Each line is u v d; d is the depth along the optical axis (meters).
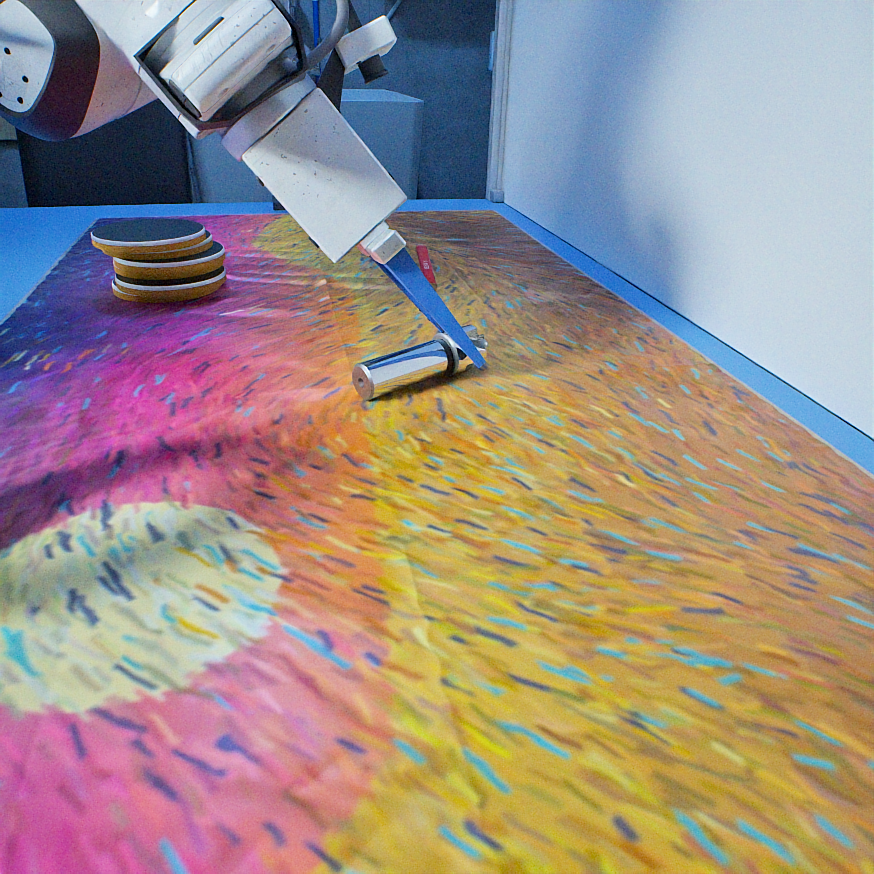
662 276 0.683
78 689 0.257
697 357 0.562
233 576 0.315
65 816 0.214
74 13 0.385
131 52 0.400
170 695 0.256
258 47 0.354
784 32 0.493
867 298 0.444
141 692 0.257
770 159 0.520
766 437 0.445
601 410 0.473
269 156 0.421
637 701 0.260
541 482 0.392
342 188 0.435
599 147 0.789
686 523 0.360
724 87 0.565
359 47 0.425
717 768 0.235
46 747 0.235
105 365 0.518
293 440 0.426
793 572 0.328
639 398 0.491
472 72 2.247
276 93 0.409
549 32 0.897
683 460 0.417
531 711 0.255
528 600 0.307
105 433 0.428
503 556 0.333
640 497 0.381
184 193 1.581
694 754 0.240
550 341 0.584
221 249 0.671
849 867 0.206
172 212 1.005
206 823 0.214
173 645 0.278
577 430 0.447
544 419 0.459
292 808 0.219
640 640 0.287
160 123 1.530
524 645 0.283
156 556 0.326
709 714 0.255
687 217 0.633
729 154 0.566
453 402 0.478
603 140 0.778
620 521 0.361
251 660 0.272
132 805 0.218
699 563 0.332
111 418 0.445
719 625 0.296
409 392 0.490
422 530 0.350
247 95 0.408
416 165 1.767
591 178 0.816
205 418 0.448
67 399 0.467
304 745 0.239
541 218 0.978
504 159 1.110
